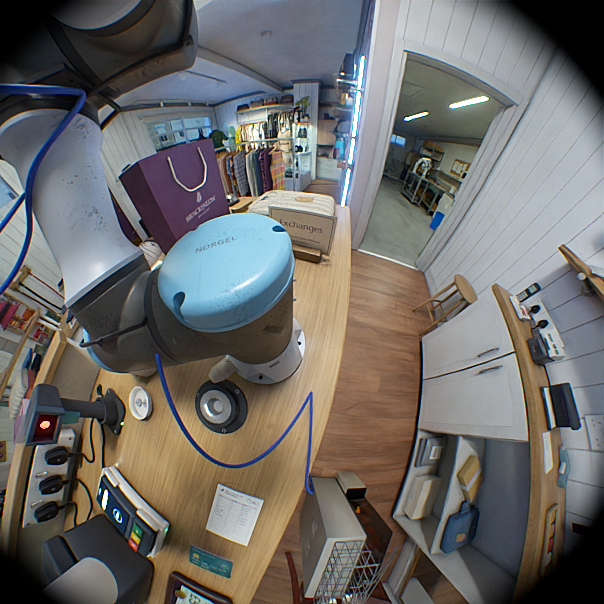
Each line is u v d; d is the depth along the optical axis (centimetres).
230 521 8.3
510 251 32.5
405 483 43.3
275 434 18.2
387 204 270.1
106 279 5.8
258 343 10.6
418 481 38.5
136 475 9.7
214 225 9.3
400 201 298.1
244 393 21.7
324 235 30.3
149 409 17.5
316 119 190.3
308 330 27.0
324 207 41.3
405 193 319.1
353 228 152.6
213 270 6.9
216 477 13.4
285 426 18.9
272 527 8.2
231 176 152.7
